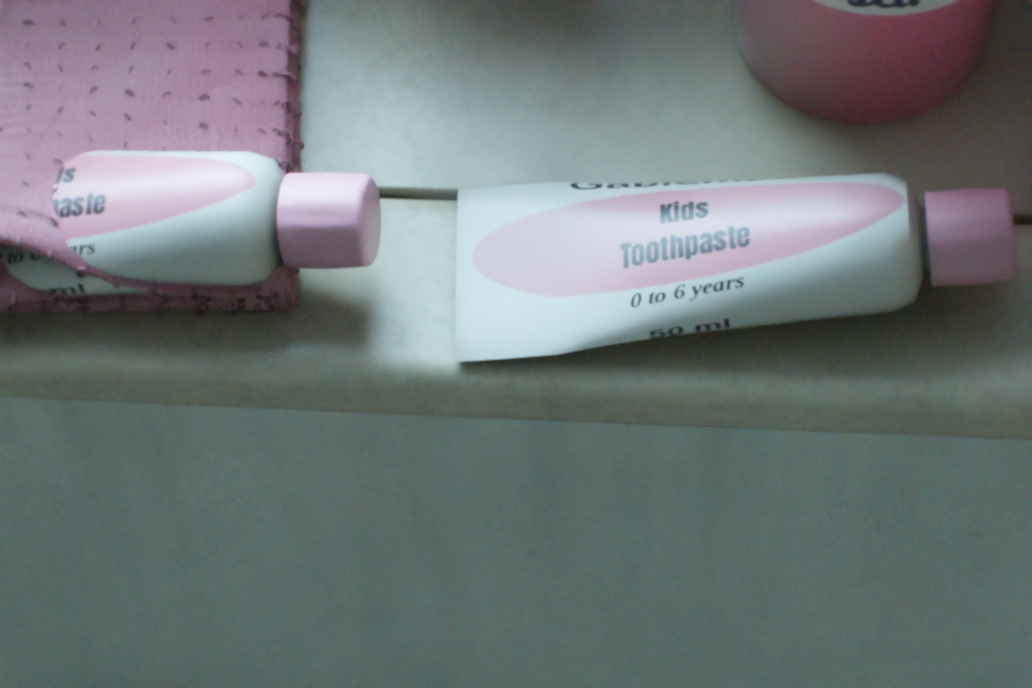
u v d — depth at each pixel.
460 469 0.809
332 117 0.690
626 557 0.854
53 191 0.656
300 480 0.821
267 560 0.870
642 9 0.703
